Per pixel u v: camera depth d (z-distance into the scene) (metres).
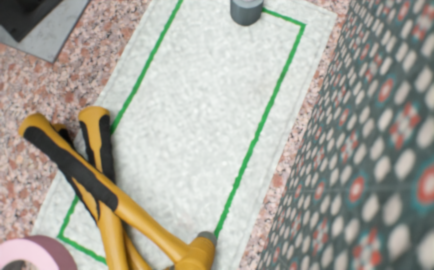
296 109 0.465
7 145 0.454
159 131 0.456
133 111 0.462
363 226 0.169
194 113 0.462
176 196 0.435
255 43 0.489
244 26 0.495
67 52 0.488
